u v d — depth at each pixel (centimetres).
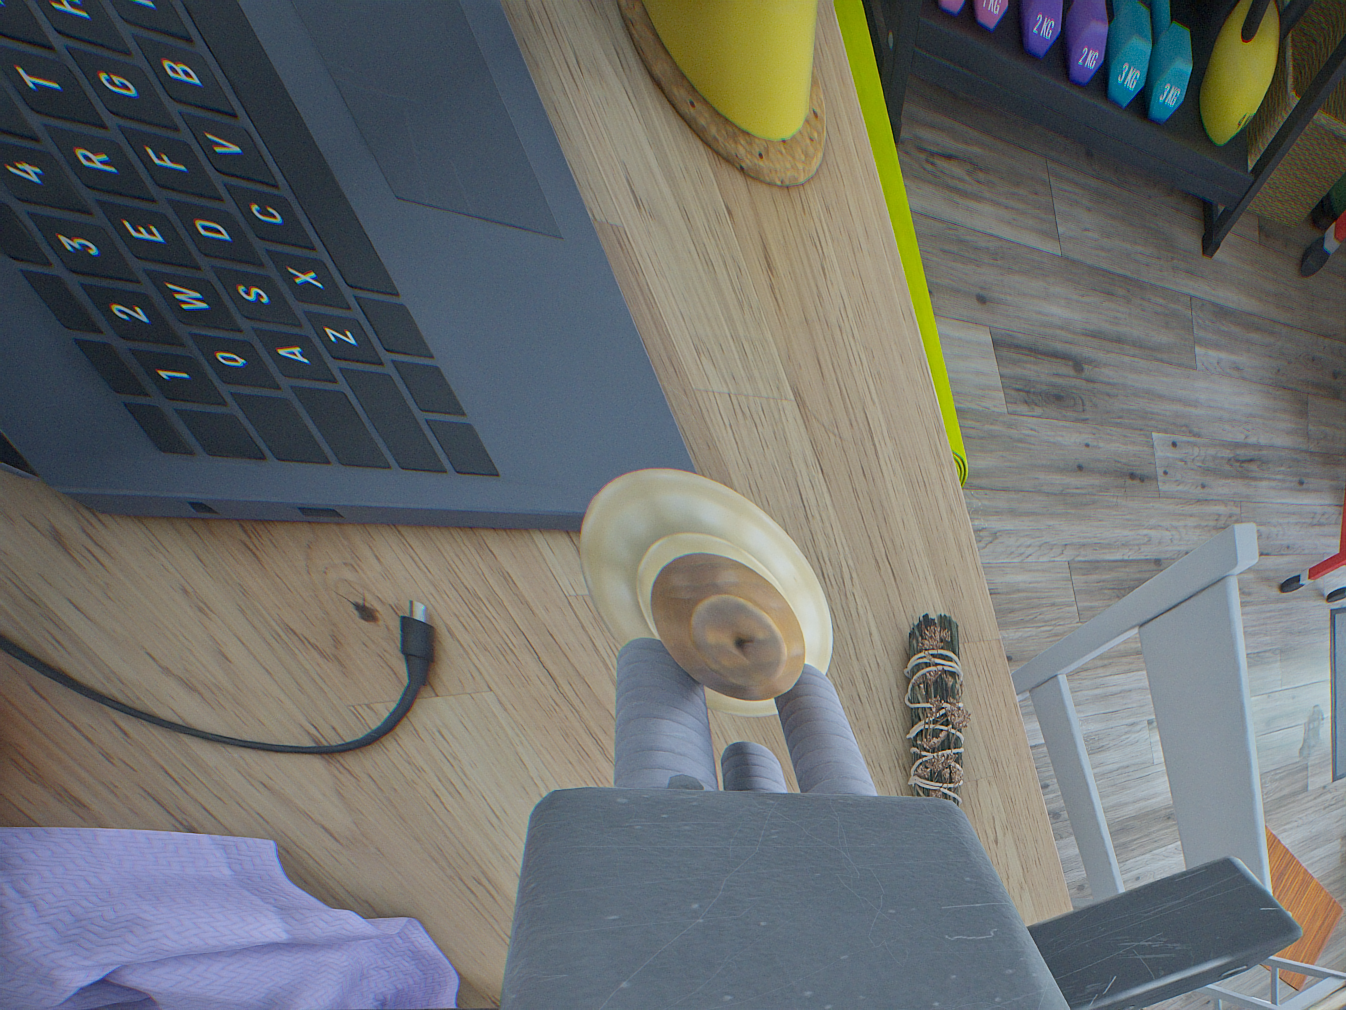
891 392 28.0
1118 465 111.8
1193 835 43.9
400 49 17.0
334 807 21.5
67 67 14.4
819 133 23.5
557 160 19.3
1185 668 36.0
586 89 20.1
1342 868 210.5
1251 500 134.3
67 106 14.6
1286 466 137.7
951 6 68.9
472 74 17.9
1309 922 205.2
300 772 20.8
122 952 15.5
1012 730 37.2
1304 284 125.5
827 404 26.7
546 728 24.2
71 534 17.0
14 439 15.4
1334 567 135.5
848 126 24.4
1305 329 129.2
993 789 37.6
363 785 21.7
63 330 15.4
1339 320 134.3
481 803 23.7
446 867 23.7
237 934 17.0
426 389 19.0
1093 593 116.7
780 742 29.5
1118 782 135.1
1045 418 101.1
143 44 14.9
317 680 20.4
